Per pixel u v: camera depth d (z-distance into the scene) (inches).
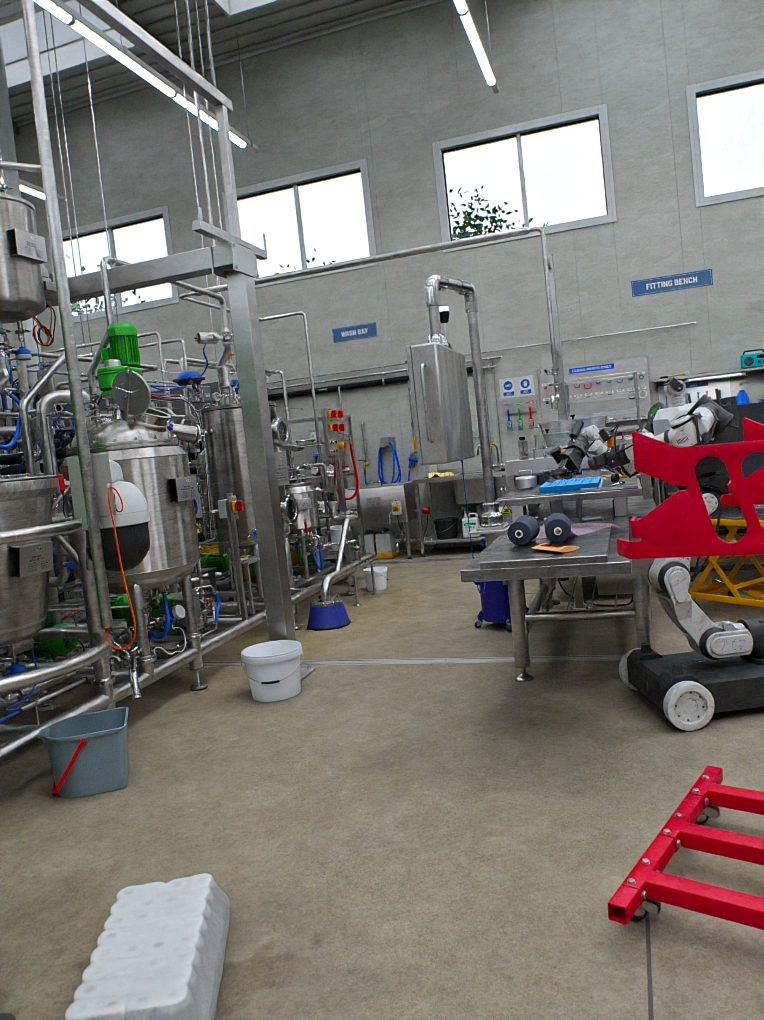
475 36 274.75
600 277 334.31
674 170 320.67
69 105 404.15
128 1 320.76
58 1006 72.62
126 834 107.12
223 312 226.43
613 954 71.99
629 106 323.29
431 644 192.79
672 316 327.07
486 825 99.25
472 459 360.20
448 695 152.40
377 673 172.68
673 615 133.63
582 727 128.52
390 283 363.28
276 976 74.03
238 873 93.82
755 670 127.47
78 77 376.76
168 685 180.69
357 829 101.86
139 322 407.17
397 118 353.94
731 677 125.41
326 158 366.34
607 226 331.18
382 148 357.58
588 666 161.17
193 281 394.86
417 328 361.60
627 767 111.56
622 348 334.66
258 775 123.02
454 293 354.54
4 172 308.21
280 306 381.59
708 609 197.40
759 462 203.01
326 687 166.26
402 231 358.88
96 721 131.42
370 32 353.46
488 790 109.16
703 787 92.27
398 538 375.51
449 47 343.34
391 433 370.96
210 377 397.65
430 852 94.09
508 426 350.64
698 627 130.19
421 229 356.05
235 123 378.66
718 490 127.75
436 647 189.43
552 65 330.89
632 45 320.32
